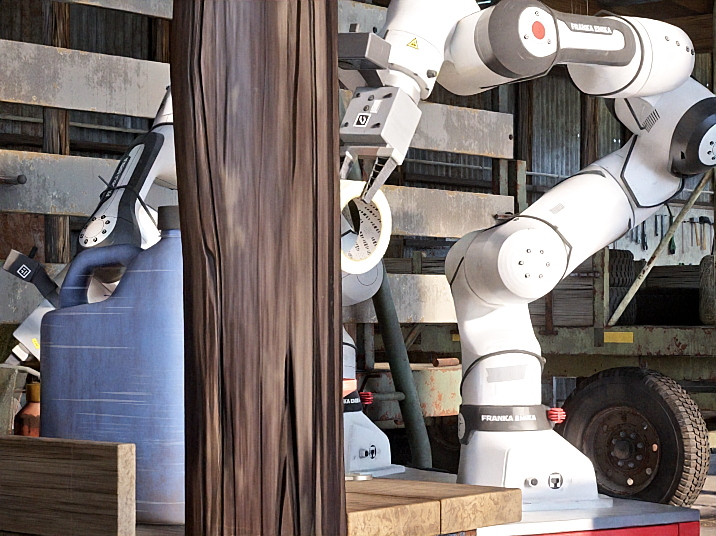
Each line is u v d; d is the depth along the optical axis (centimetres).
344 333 288.3
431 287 492.0
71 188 390.0
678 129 238.9
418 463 466.3
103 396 174.2
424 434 466.4
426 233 490.8
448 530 195.6
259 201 125.3
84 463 160.1
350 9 467.2
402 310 481.5
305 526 126.4
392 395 459.8
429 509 192.9
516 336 241.3
